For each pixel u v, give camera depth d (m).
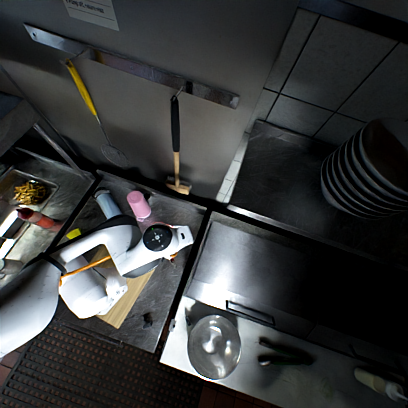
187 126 0.674
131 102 0.659
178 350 0.851
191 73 0.500
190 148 0.778
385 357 0.818
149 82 0.565
